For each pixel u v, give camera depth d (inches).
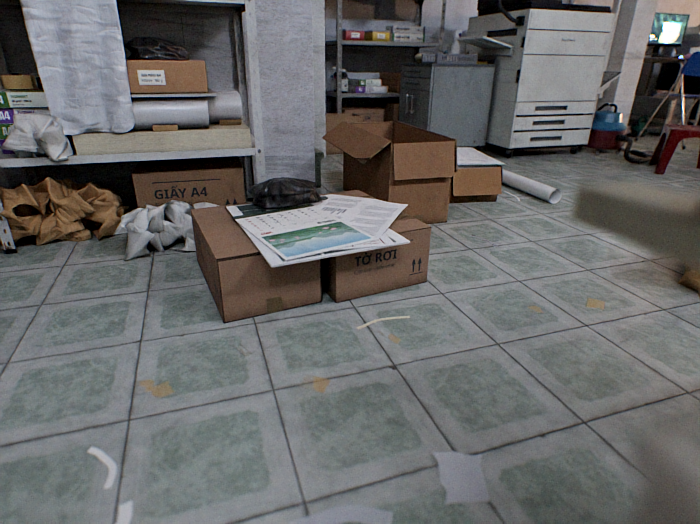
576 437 35.63
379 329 49.68
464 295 57.18
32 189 68.41
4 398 38.94
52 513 29.17
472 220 84.46
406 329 49.74
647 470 6.66
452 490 31.00
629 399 39.75
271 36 84.59
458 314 52.84
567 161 136.80
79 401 38.71
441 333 49.09
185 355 44.90
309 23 85.82
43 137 62.05
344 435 35.54
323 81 125.04
